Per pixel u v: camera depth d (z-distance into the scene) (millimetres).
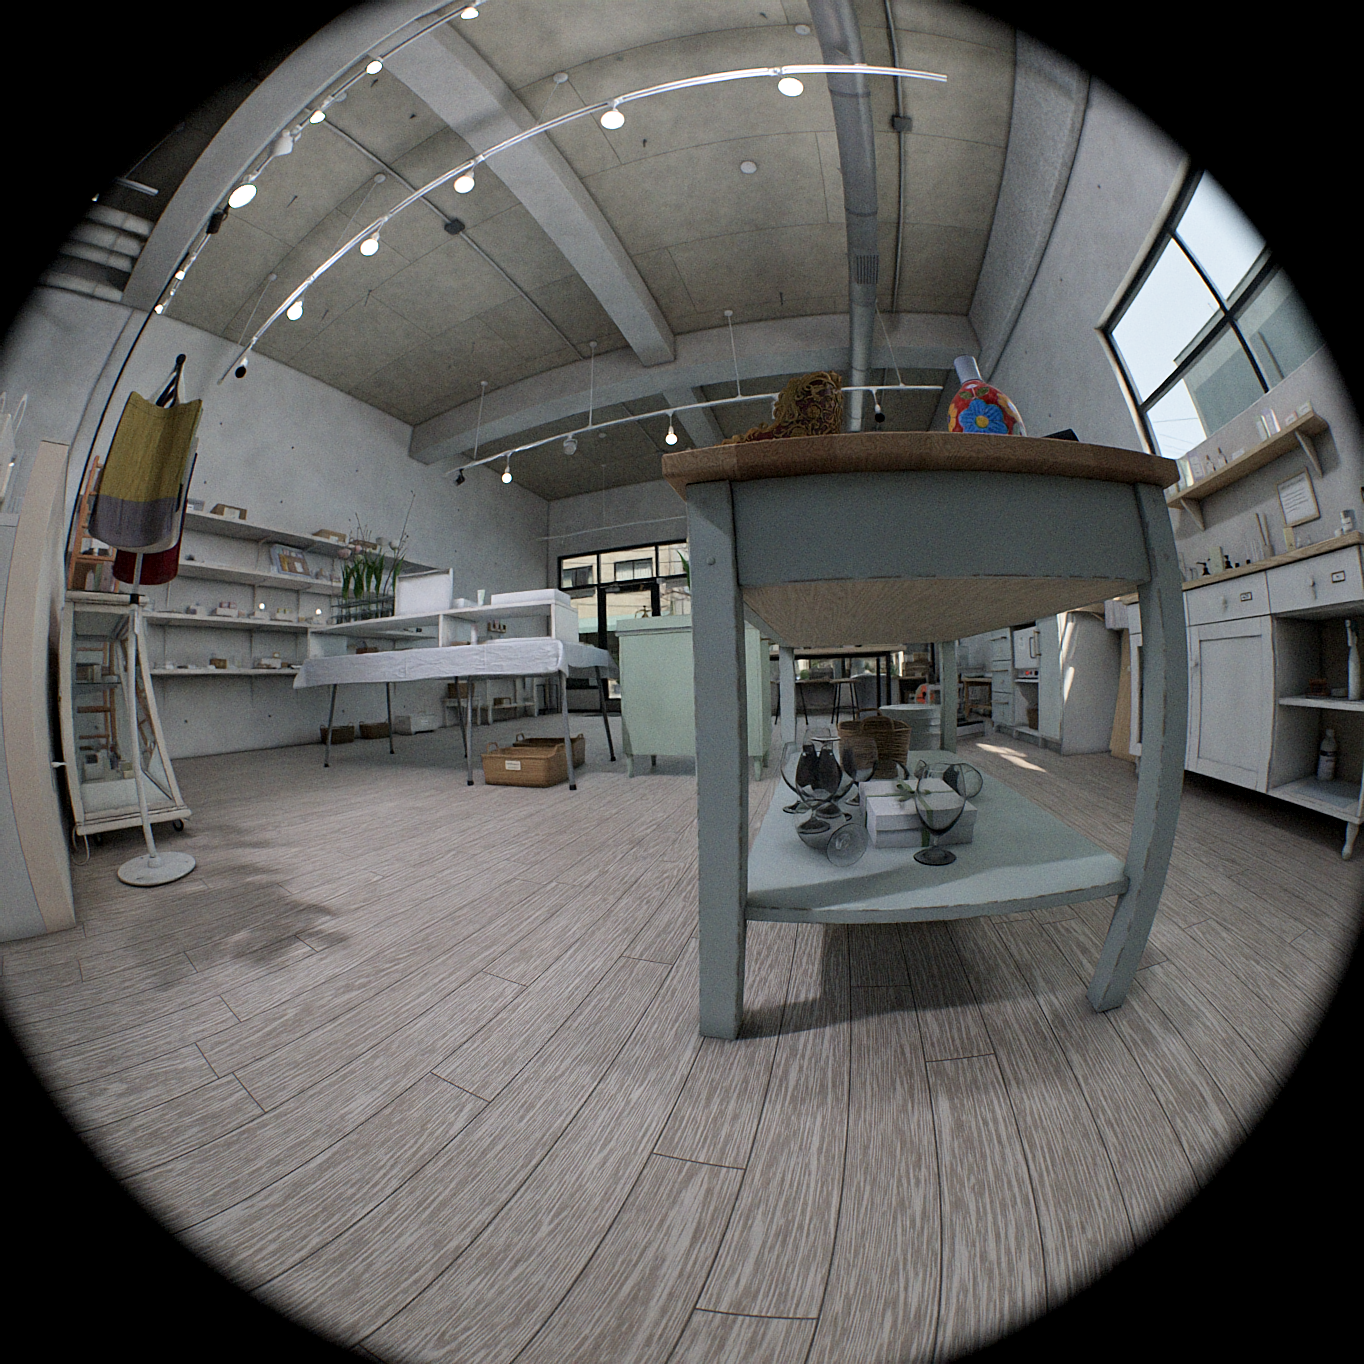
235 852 1007
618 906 998
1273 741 483
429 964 694
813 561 511
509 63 697
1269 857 357
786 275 2806
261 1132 198
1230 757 697
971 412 462
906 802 754
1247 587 588
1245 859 429
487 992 635
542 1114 380
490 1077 434
